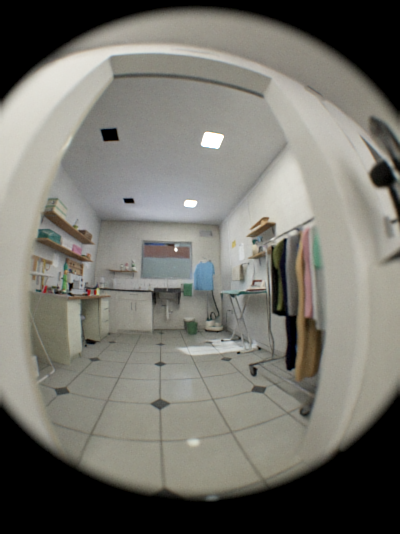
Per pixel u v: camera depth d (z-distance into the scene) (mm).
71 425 475
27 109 291
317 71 651
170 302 3738
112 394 946
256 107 1225
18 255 315
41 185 387
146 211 3526
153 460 390
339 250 451
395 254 308
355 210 442
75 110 437
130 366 1537
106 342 2250
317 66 602
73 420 525
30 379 269
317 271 826
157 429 640
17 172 263
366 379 290
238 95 1116
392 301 283
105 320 2543
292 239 1118
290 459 311
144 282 3719
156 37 547
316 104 685
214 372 1485
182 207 3411
